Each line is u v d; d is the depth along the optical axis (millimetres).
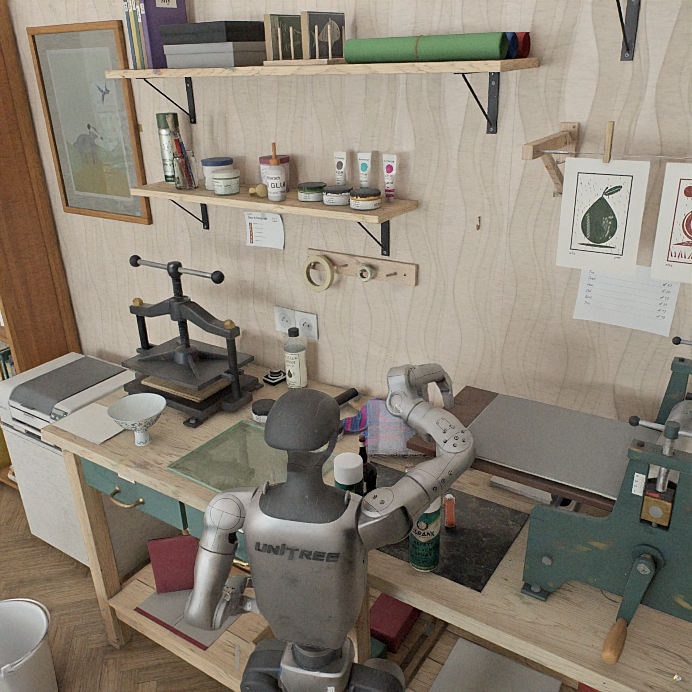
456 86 1561
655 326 1498
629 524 1130
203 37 1664
